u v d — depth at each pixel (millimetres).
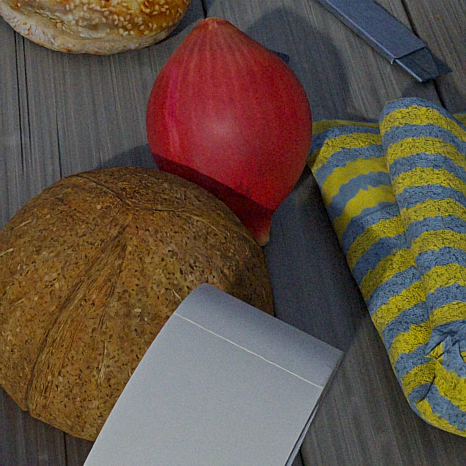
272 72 502
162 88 507
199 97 494
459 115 614
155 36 593
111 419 335
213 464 331
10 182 528
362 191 534
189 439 333
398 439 480
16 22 588
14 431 446
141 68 597
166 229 445
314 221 551
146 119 519
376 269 513
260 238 524
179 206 454
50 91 572
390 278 508
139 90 586
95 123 564
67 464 442
